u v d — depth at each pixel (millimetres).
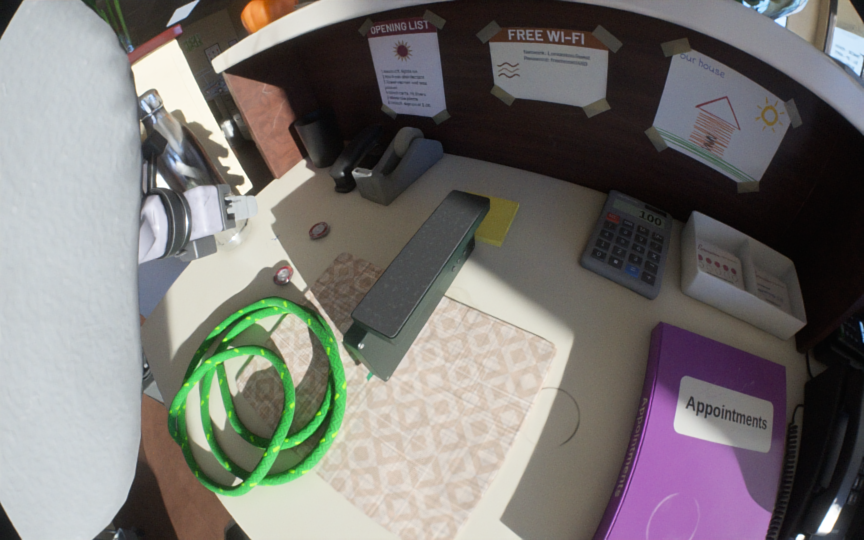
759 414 141
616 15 193
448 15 291
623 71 240
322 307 325
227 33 4810
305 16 202
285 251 399
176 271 730
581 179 388
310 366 280
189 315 354
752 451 125
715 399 170
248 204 324
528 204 382
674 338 216
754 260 247
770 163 179
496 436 218
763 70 120
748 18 51
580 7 208
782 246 220
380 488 201
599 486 174
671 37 174
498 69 325
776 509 77
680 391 186
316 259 378
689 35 158
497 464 203
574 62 266
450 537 169
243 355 300
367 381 264
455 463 208
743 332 213
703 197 280
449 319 293
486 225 356
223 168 552
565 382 237
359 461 217
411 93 425
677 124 242
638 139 291
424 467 209
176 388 277
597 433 203
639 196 348
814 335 139
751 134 179
